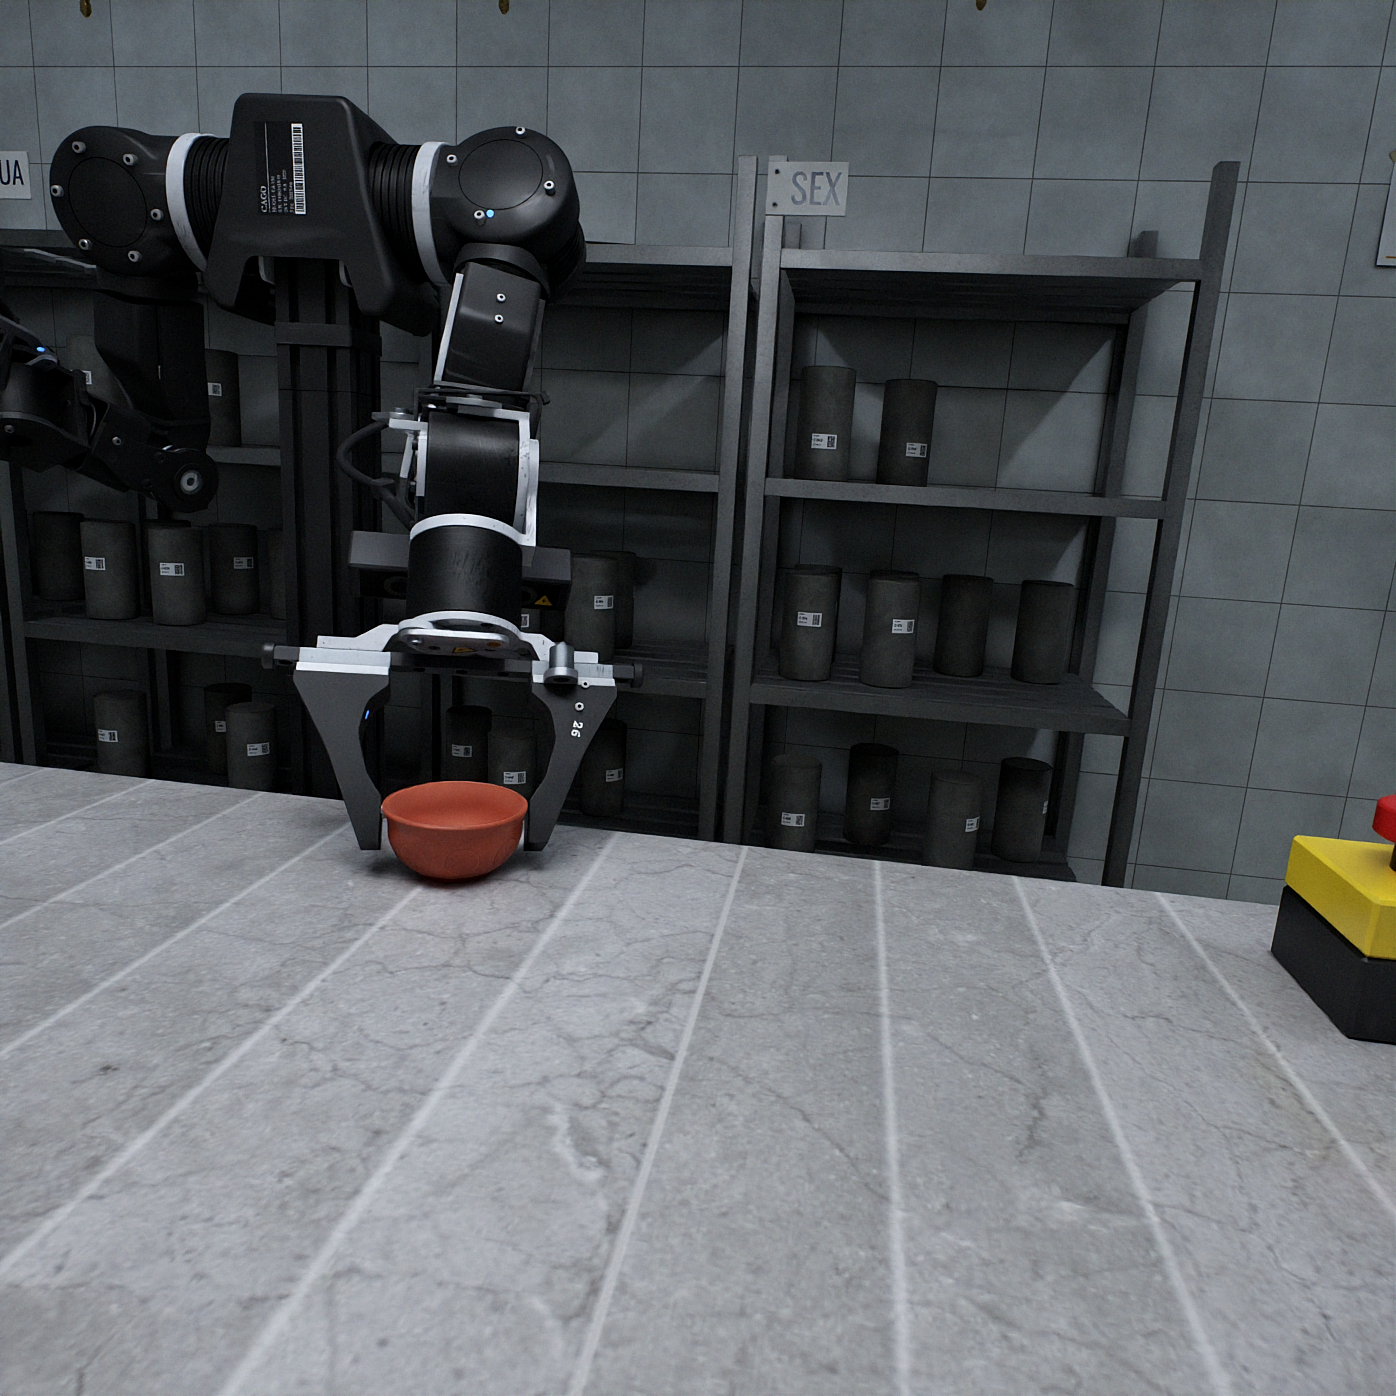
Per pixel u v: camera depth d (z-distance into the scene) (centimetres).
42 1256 22.3
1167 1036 34.5
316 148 71.7
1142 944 41.6
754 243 202.7
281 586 215.2
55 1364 19.7
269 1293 21.7
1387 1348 22.0
